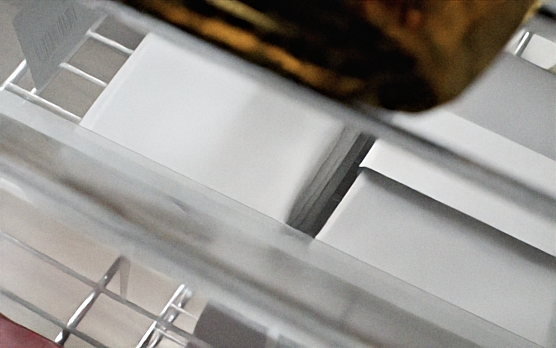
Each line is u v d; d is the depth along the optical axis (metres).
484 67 0.136
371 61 0.137
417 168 0.548
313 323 0.129
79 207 0.137
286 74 0.142
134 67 0.614
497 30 0.135
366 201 0.547
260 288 0.131
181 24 0.145
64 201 0.138
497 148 0.554
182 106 0.602
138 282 1.711
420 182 0.544
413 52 0.130
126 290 1.704
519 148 0.554
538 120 0.571
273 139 0.591
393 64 0.141
